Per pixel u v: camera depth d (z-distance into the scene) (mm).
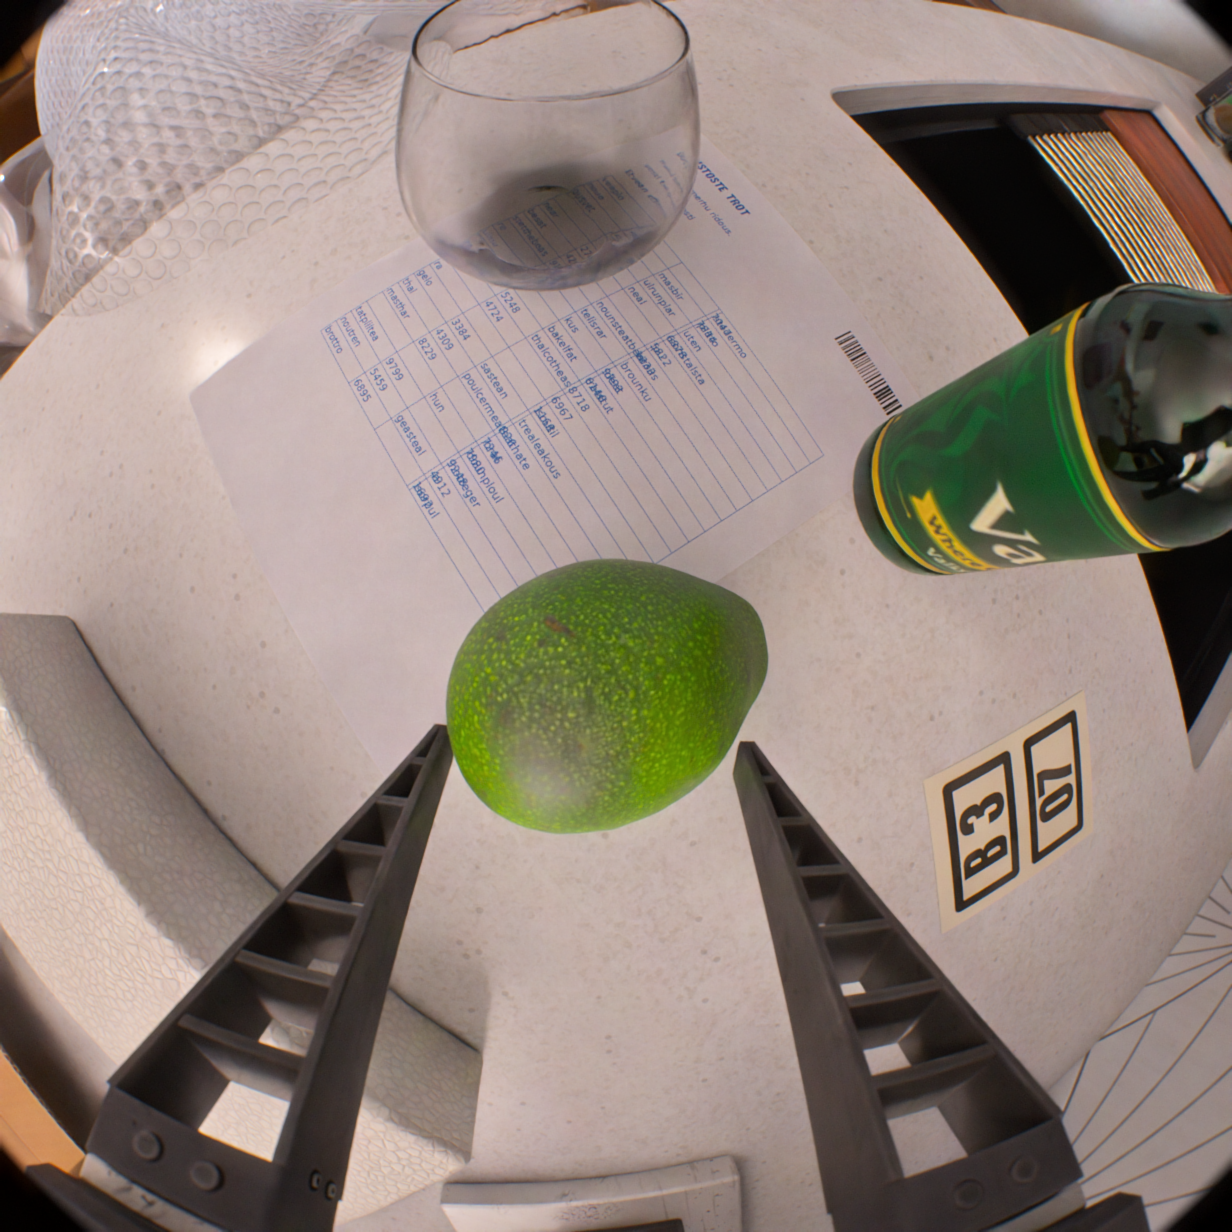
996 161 368
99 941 104
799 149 206
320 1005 67
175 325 172
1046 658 209
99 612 166
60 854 104
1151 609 221
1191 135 298
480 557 184
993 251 509
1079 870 211
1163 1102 133
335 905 80
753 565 195
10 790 102
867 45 219
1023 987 206
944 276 211
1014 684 206
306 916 80
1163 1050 165
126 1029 103
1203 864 228
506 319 188
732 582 194
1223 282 313
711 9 207
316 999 67
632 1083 183
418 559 182
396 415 182
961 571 174
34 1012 142
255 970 65
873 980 87
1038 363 102
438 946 178
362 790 177
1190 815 225
